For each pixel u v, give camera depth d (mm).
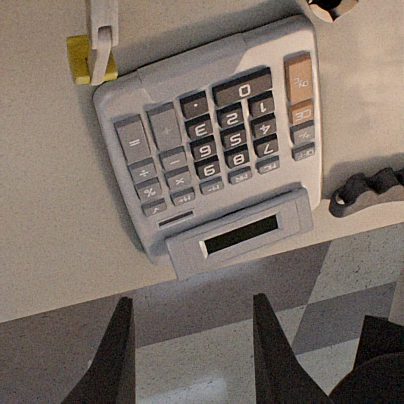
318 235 737
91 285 680
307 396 185
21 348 2237
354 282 2573
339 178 681
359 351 261
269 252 731
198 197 617
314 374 3001
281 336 204
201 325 2462
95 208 608
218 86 535
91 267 662
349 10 524
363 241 2404
